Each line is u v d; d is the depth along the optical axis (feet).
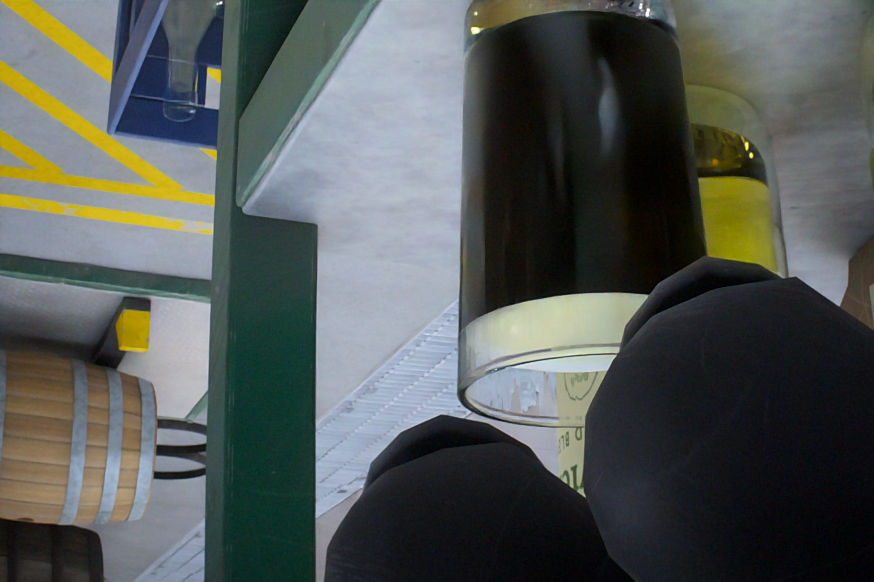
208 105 8.818
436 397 14.274
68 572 16.904
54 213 10.176
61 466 11.432
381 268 11.197
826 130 1.745
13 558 16.653
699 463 0.305
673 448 0.309
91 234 10.517
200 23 4.865
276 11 2.057
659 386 0.318
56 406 11.529
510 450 0.401
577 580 0.371
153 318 11.665
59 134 9.101
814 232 2.024
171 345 12.262
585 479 0.336
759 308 0.324
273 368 1.843
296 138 1.727
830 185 1.886
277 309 1.878
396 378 13.761
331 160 1.780
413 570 0.368
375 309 11.990
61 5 7.761
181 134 4.677
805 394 0.306
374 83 1.614
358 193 1.866
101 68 8.379
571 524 0.381
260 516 1.756
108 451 11.595
